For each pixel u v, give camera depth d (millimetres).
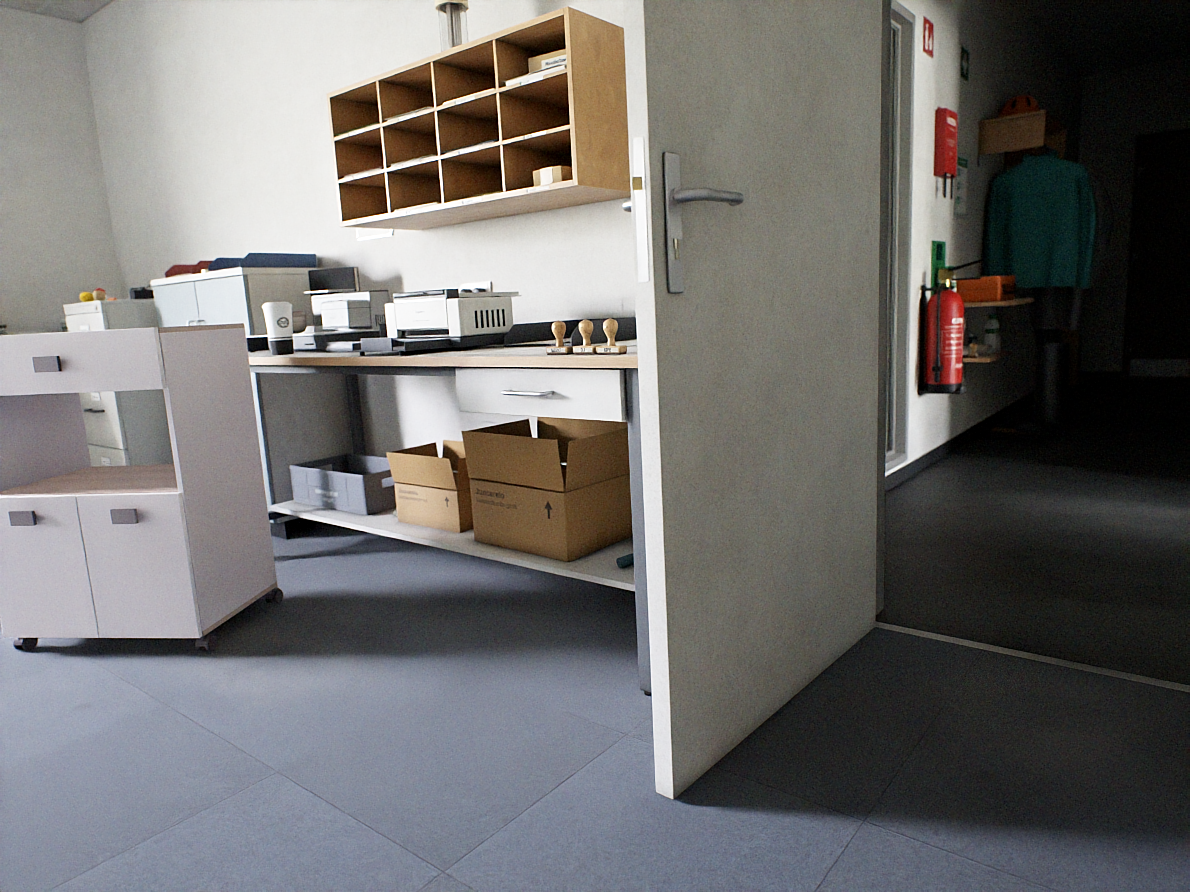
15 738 1790
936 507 3268
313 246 3464
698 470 1411
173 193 4159
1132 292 6881
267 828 1424
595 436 2258
